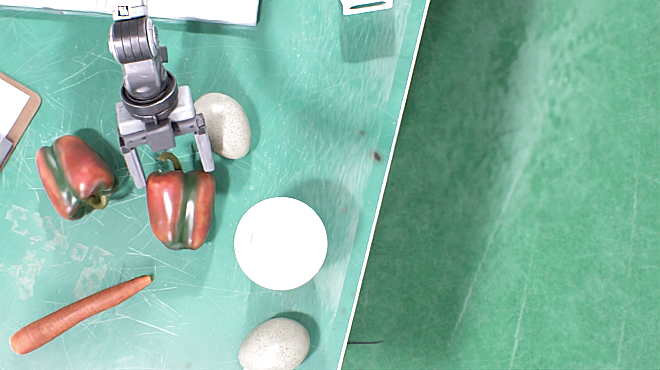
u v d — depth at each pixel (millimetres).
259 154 1455
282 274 1306
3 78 1463
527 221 2233
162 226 1380
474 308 2211
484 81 2268
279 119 1461
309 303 1432
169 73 1314
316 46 1474
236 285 1434
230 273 1436
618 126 2258
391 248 2224
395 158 2247
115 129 1458
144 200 1447
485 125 2256
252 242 1320
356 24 1478
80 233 1441
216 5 1463
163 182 1375
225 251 1440
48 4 1462
